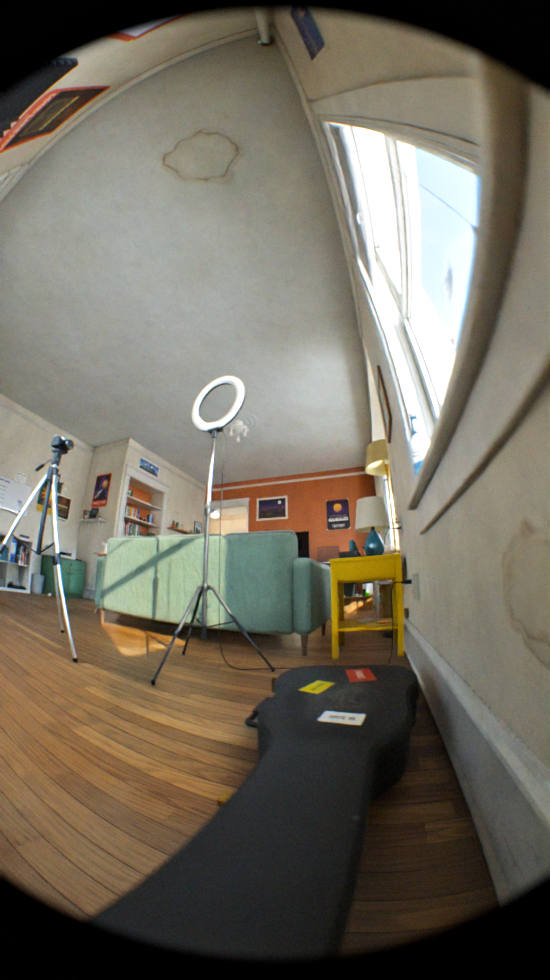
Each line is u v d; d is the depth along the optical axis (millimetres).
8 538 1117
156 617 1855
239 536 1867
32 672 703
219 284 2103
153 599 1901
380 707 496
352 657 1419
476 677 386
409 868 120
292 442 4937
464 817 187
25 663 758
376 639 1841
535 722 170
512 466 297
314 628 1584
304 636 1564
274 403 3861
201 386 3469
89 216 1267
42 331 2226
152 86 452
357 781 251
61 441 1439
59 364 2759
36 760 275
